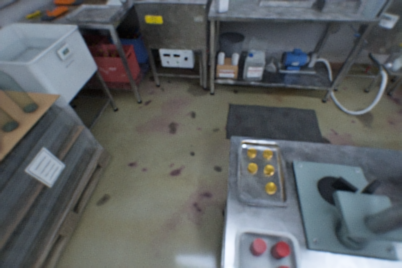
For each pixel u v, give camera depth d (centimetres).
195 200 148.8
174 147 180.8
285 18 154.2
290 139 183.2
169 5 166.6
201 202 147.7
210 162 169.7
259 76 206.9
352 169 64.6
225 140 184.7
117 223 139.4
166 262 123.9
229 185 63.8
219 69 207.0
